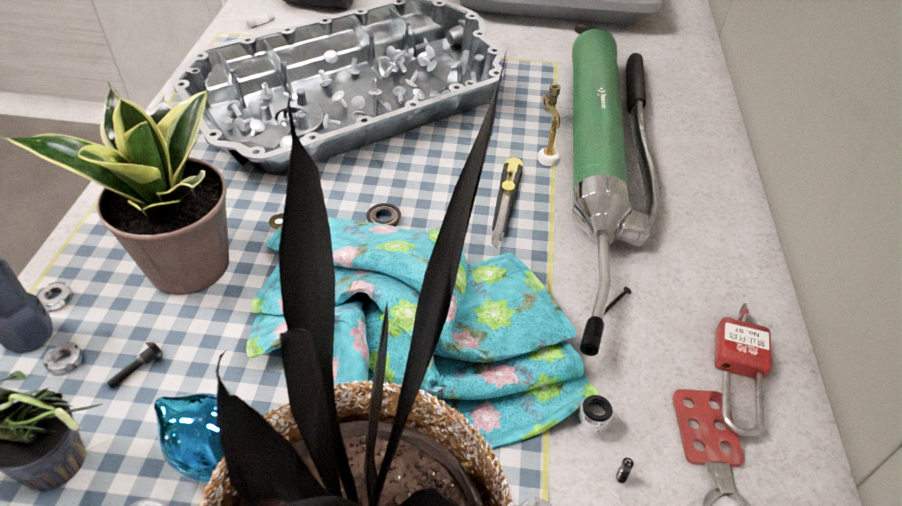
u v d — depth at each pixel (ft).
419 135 2.518
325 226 0.890
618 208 2.055
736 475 1.626
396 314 1.681
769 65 2.440
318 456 0.909
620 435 1.689
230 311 1.923
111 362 1.796
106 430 1.662
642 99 2.586
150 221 1.795
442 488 1.153
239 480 0.731
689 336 1.908
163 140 1.773
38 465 1.450
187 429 1.458
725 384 1.752
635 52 2.829
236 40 2.651
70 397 1.722
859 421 1.632
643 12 2.979
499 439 1.653
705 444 1.664
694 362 1.847
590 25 3.135
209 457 1.458
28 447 1.474
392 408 1.233
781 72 2.325
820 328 1.863
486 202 2.271
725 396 1.727
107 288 1.970
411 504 0.806
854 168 1.778
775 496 1.593
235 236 2.129
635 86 2.644
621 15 3.079
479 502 1.120
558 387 1.761
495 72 2.554
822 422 1.732
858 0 1.861
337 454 0.993
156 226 1.786
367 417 1.264
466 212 0.759
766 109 2.421
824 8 2.059
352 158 2.414
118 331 1.866
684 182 2.373
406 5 2.929
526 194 2.304
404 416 0.918
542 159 2.396
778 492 1.600
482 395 1.670
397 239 1.933
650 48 3.003
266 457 0.814
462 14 2.881
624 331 1.914
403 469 1.174
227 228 1.960
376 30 2.863
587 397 1.657
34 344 1.800
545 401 1.730
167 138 1.837
